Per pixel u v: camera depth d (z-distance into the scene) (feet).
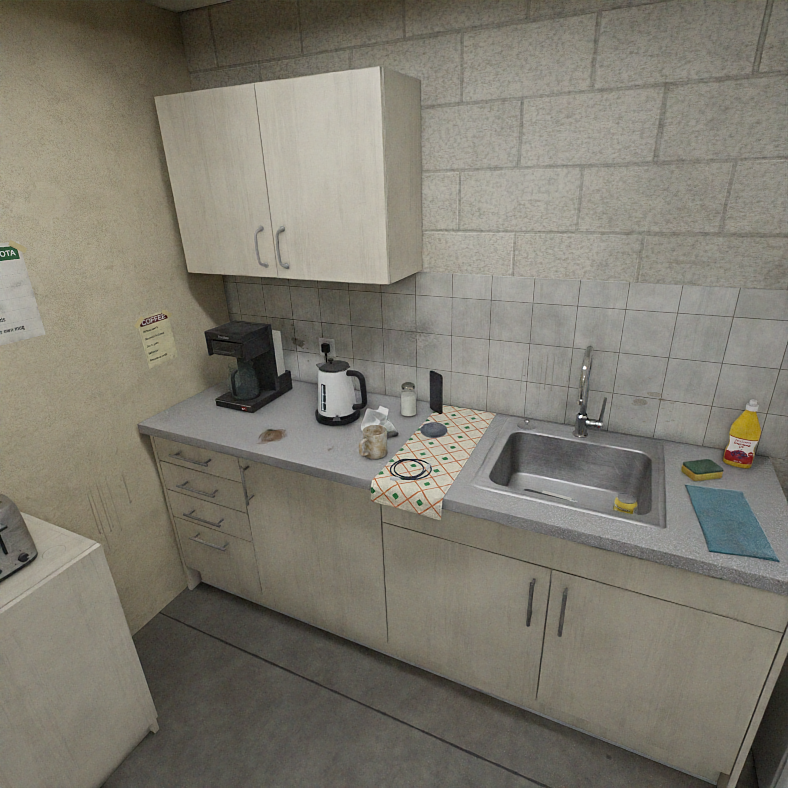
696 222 4.871
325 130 5.095
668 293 5.172
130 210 6.164
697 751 4.853
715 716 4.619
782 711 4.745
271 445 5.951
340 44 5.684
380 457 5.570
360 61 5.655
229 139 5.614
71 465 5.944
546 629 5.095
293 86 5.067
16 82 4.891
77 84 5.401
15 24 4.817
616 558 4.452
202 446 6.187
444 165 5.688
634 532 4.322
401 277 5.719
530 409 6.309
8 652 4.136
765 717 5.128
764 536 4.211
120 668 5.180
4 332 5.100
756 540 4.166
